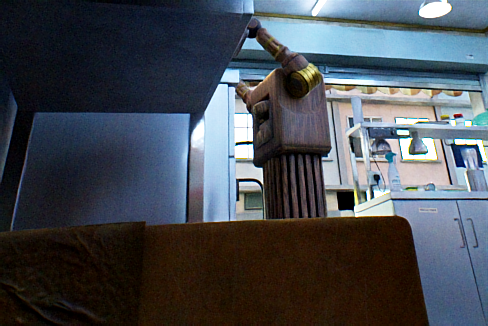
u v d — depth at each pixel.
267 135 2.213
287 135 2.121
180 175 1.272
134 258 0.153
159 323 0.147
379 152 3.680
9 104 1.069
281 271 0.160
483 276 3.026
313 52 5.886
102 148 1.255
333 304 0.159
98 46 0.854
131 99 1.078
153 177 1.254
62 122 1.259
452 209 3.164
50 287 0.146
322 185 2.140
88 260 0.151
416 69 6.523
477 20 6.920
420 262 2.963
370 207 3.337
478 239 3.121
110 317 0.145
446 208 3.156
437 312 2.865
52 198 1.180
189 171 1.116
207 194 1.269
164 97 1.082
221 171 1.303
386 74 6.367
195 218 1.076
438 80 6.533
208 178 1.287
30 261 0.148
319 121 2.211
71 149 1.236
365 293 0.163
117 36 0.828
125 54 0.888
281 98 2.202
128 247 0.154
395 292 0.165
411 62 6.312
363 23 6.687
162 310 0.148
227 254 0.159
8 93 1.050
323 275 0.162
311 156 2.192
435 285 2.927
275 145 2.142
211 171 1.296
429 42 6.407
